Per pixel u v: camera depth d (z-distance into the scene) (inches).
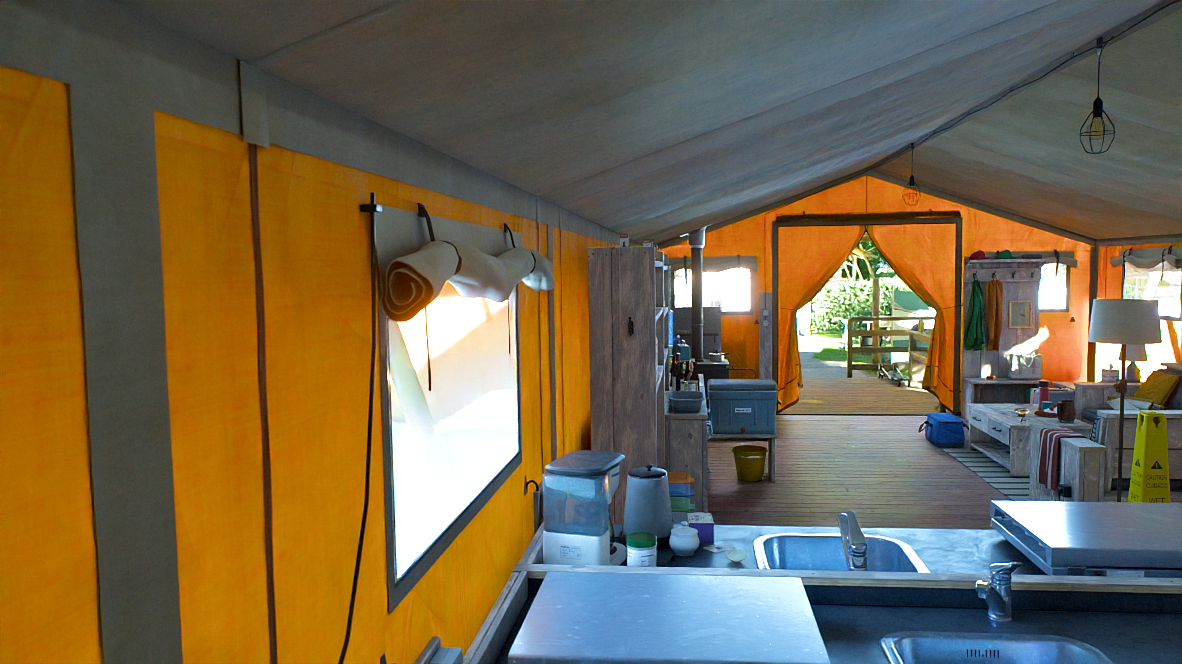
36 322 27.11
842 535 93.78
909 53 102.69
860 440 347.72
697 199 218.24
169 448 33.73
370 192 55.32
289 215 44.20
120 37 31.02
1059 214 352.62
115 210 30.65
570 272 147.06
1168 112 199.36
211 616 36.90
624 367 155.39
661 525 103.01
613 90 66.78
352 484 52.19
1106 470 217.32
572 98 65.70
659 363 200.86
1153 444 191.47
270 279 42.12
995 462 304.91
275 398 42.58
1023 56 146.27
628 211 178.63
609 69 61.35
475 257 66.32
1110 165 254.76
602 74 62.27
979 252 383.22
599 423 156.62
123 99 31.13
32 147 26.95
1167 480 191.35
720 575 86.13
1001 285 385.26
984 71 147.43
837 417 400.79
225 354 38.12
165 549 33.43
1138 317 198.37
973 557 98.39
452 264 60.94
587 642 67.72
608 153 95.85
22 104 26.56
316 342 47.48
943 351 396.18
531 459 110.32
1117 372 337.39
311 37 39.49
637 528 102.98
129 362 31.37
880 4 67.31
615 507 157.52
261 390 41.11
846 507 252.10
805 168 232.91
